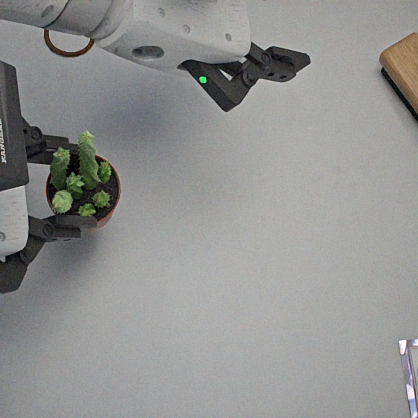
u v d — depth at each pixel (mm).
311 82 866
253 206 834
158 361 796
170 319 806
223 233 827
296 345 803
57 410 783
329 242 827
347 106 861
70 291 810
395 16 886
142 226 826
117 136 847
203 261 820
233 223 829
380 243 828
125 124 850
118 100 856
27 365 792
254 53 676
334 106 861
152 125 851
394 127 857
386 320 811
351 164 847
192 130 851
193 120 853
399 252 827
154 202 832
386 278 820
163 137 848
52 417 782
